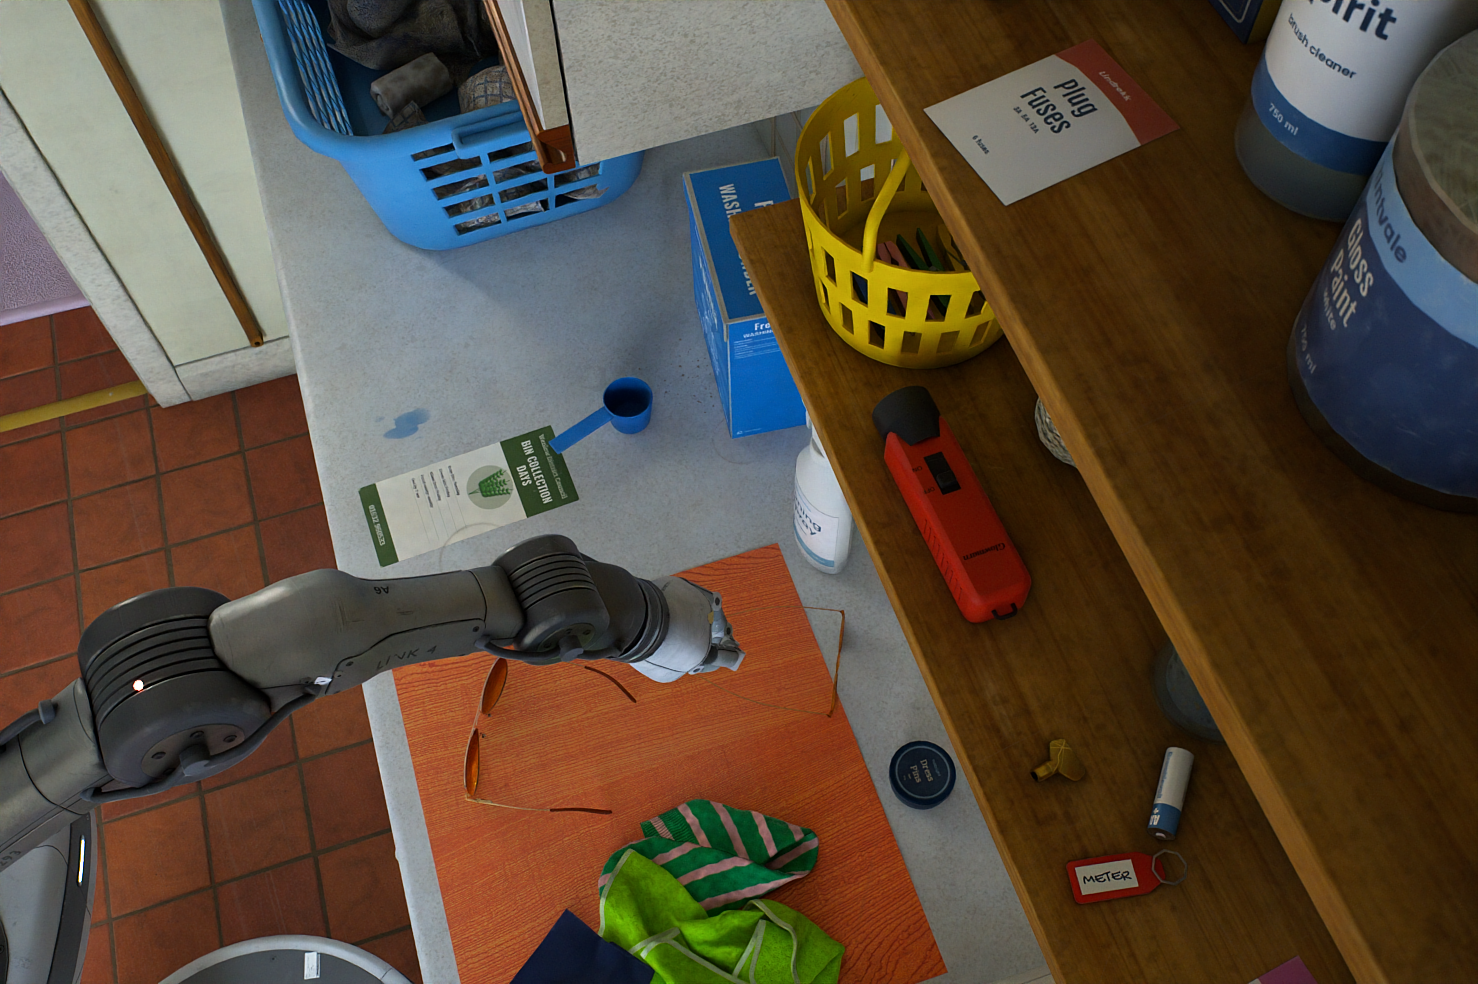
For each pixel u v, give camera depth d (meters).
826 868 1.233
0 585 2.426
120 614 0.761
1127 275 0.528
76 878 0.996
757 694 1.318
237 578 2.423
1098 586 0.827
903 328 0.861
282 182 1.667
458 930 1.212
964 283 0.809
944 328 0.857
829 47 0.963
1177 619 0.459
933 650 0.808
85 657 0.765
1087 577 0.830
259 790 2.226
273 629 0.768
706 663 1.004
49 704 0.763
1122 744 0.777
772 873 1.204
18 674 2.339
